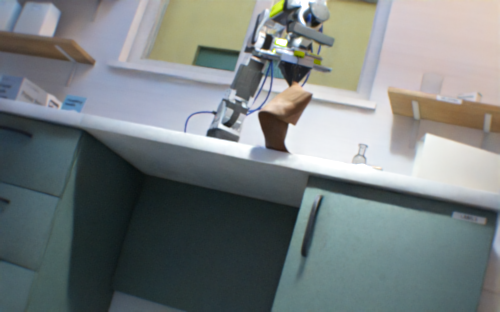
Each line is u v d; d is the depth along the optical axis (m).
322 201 1.856
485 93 2.383
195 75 2.670
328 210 1.844
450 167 1.887
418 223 1.772
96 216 2.291
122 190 2.424
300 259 1.823
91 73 2.829
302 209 1.863
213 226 2.427
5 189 2.126
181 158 2.141
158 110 2.693
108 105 2.759
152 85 2.735
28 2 2.877
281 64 1.932
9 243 2.063
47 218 2.054
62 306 2.183
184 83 2.700
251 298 2.315
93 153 2.204
